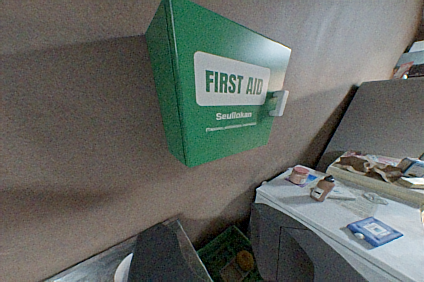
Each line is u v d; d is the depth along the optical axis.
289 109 0.716
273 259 0.092
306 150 1.256
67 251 0.350
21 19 0.178
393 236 0.469
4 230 0.260
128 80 0.270
